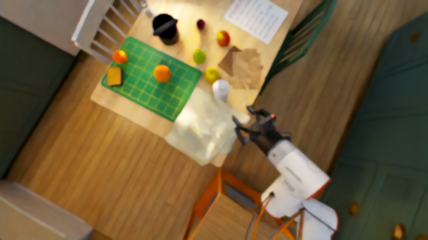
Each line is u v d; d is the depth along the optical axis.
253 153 1.553
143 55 0.864
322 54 1.653
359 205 1.072
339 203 1.224
